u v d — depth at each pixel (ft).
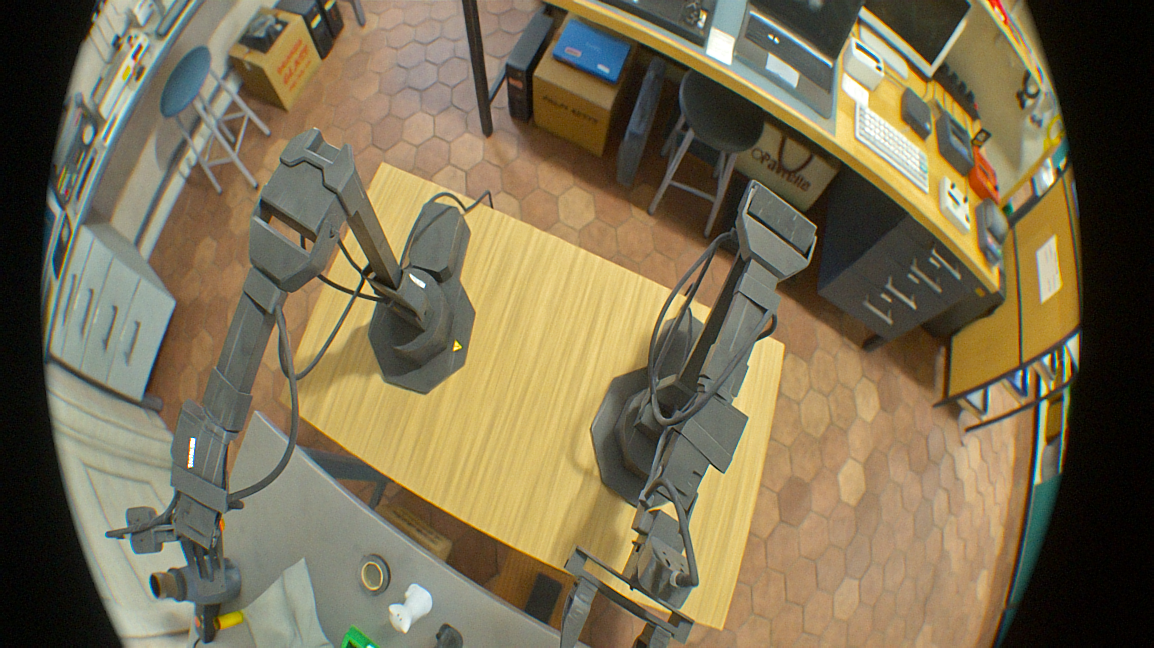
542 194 5.974
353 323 2.628
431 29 6.855
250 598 1.884
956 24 2.843
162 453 4.343
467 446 2.453
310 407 2.460
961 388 4.648
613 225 5.880
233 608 1.845
